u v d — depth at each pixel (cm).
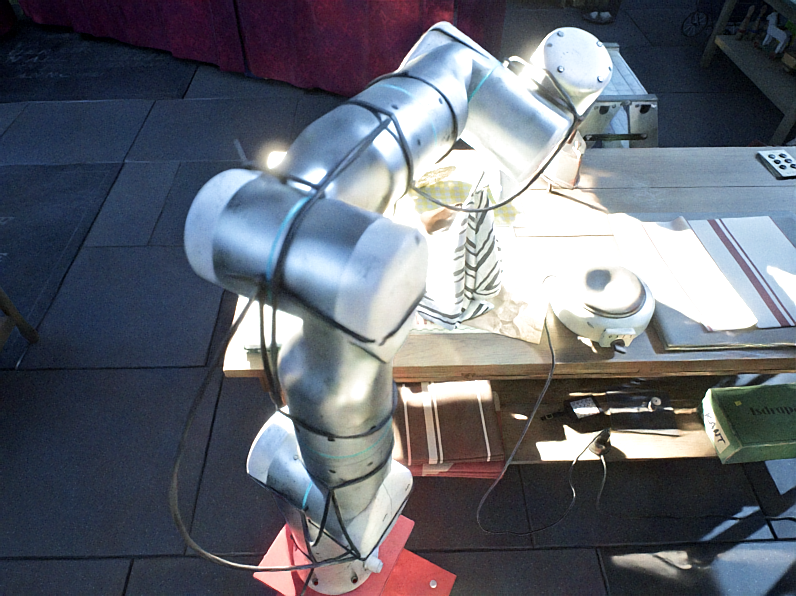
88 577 150.1
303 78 316.4
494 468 149.6
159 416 183.8
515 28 394.2
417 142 50.6
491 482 168.1
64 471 170.8
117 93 332.6
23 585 148.7
